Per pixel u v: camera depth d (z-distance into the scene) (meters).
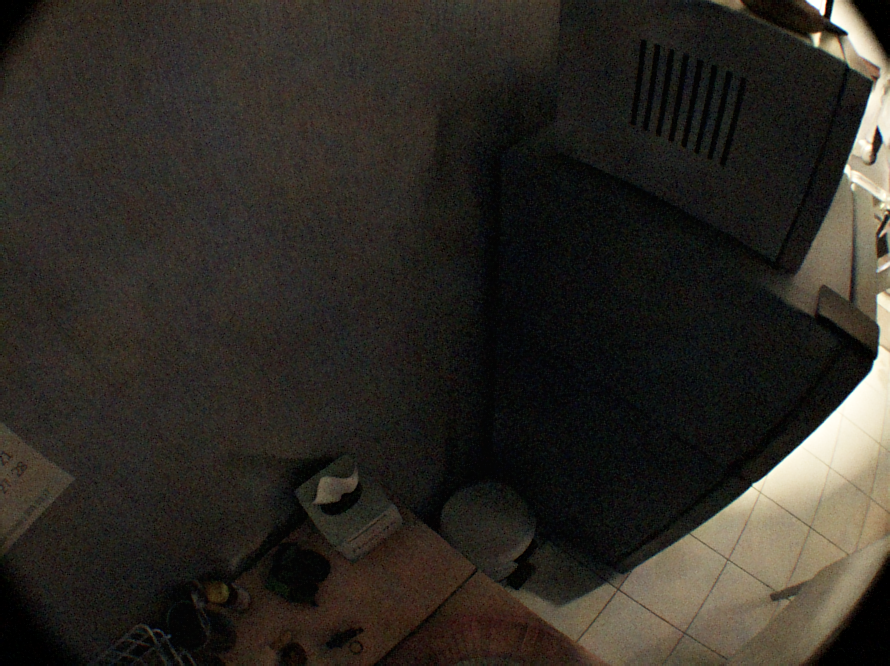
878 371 1.510
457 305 0.794
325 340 0.581
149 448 0.428
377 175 0.506
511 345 0.871
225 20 0.282
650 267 0.525
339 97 0.411
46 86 0.198
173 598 0.570
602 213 0.533
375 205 0.529
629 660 1.023
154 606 0.538
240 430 0.535
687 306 0.513
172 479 0.475
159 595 0.539
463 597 0.632
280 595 0.639
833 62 0.237
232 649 0.566
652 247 0.505
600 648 1.069
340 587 0.650
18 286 0.245
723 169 0.402
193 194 0.348
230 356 0.470
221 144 0.345
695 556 1.210
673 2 0.324
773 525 1.209
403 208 0.568
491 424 1.287
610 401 0.744
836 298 0.374
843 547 1.056
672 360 0.583
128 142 0.277
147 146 0.292
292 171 0.418
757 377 0.478
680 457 0.682
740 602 1.061
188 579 0.581
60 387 0.311
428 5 0.418
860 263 0.428
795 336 0.405
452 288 0.753
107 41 0.218
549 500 1.209
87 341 0.321
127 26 0.224
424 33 0.438
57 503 0.341
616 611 1.142
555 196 0.573
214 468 0.527
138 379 0.384
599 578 1.224
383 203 0.537
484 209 0.707
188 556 0.558
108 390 0.359
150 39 0.244
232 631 0.573
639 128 0.452
